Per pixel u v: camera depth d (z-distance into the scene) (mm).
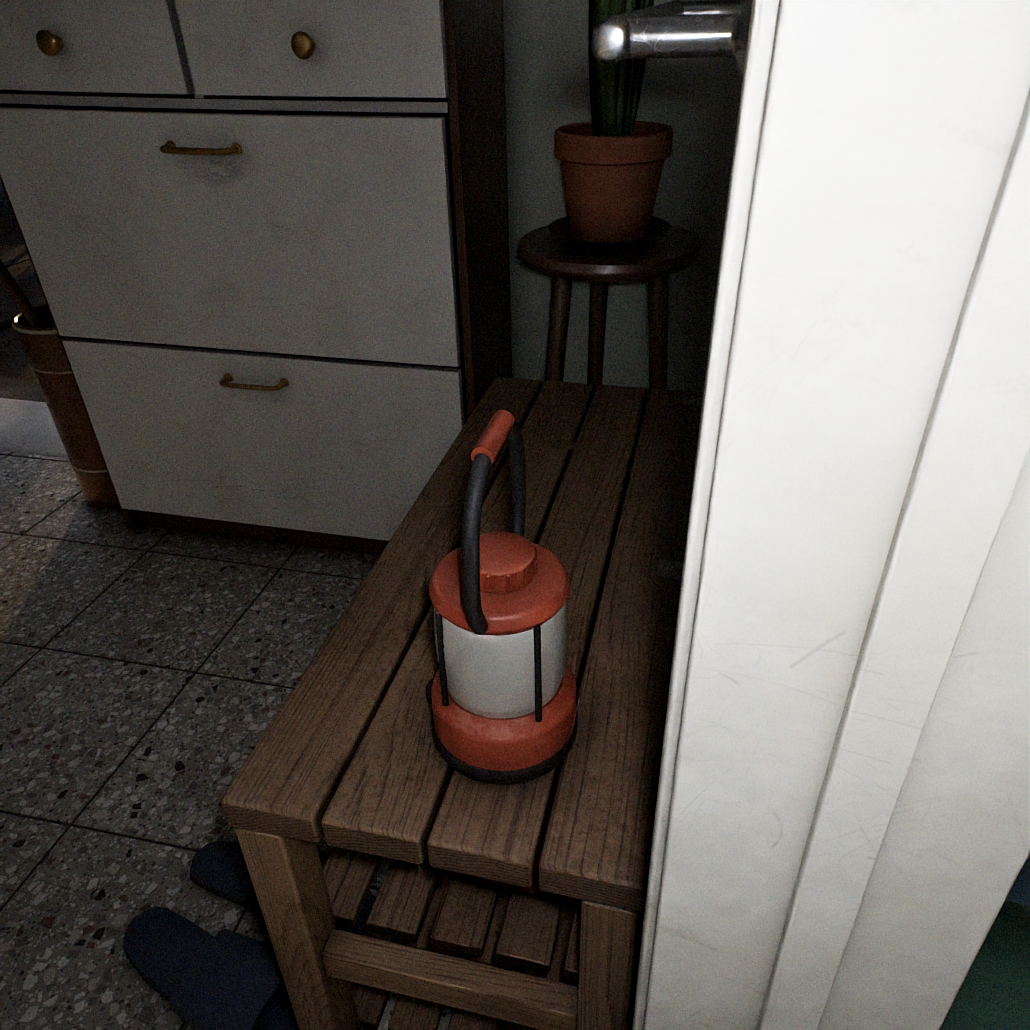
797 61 178
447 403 1355
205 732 1246
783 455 228
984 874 299
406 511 1502
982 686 255
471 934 705
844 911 320
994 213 182
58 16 1167
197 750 1217
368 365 1352
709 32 359
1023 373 196
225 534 1699
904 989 347
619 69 1092
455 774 601
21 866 1066
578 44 1278
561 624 549
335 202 1213
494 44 1248
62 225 1347
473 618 489
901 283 197
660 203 1374
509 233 1462
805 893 320
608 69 1100
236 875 1020
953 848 296
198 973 873
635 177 1141
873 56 174
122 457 1598
